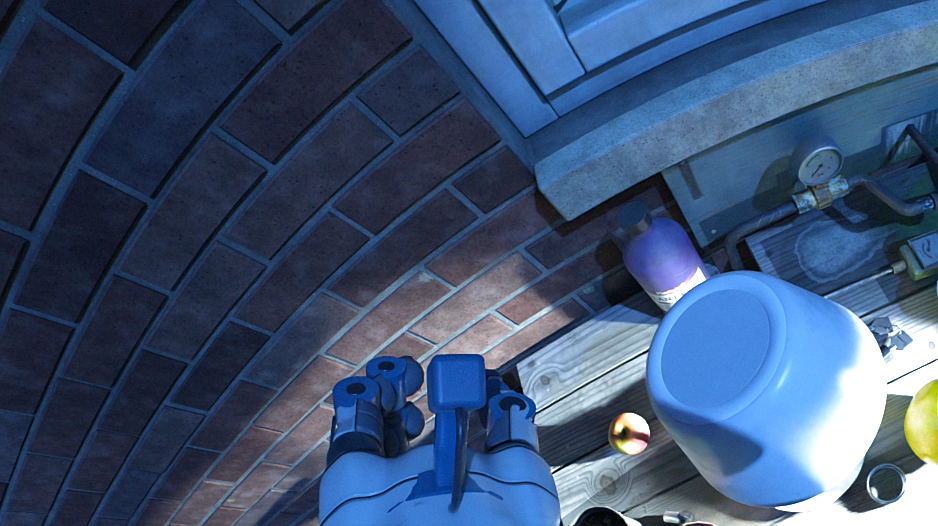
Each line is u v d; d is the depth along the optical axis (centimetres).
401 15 24.7
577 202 50.6
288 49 20.8
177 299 29.5
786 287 33.1
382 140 33.4
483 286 59.3
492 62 37.1
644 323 74.4
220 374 41.1
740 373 31.8
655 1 38.4
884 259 71.2
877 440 66.5
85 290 20.5
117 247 20.8
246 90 20.9
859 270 71.4
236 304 36.1
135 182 18.7
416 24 27.0
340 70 25.1
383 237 43.3
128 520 45.3
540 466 20.7
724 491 41.0
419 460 16.2
